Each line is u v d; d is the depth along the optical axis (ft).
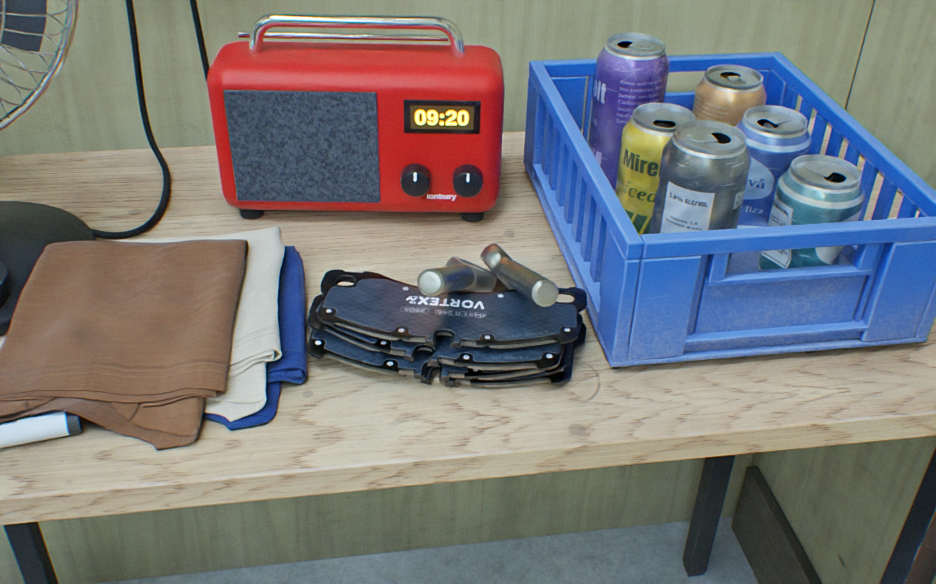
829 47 3.706
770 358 2.488
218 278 2.500
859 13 3.644
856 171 2.460
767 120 2.827
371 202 2.911
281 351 2.373
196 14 3.089
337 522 4.792
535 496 4.905
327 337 2.417
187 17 3.270
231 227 2.955
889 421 2.325
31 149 3.451
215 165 3.284
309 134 2.778
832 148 2.845
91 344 2.328
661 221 2.428
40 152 3.463
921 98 3.379
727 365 2.461
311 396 2.325
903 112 3.490
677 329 2.359
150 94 3.403
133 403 2.236
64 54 2.367
